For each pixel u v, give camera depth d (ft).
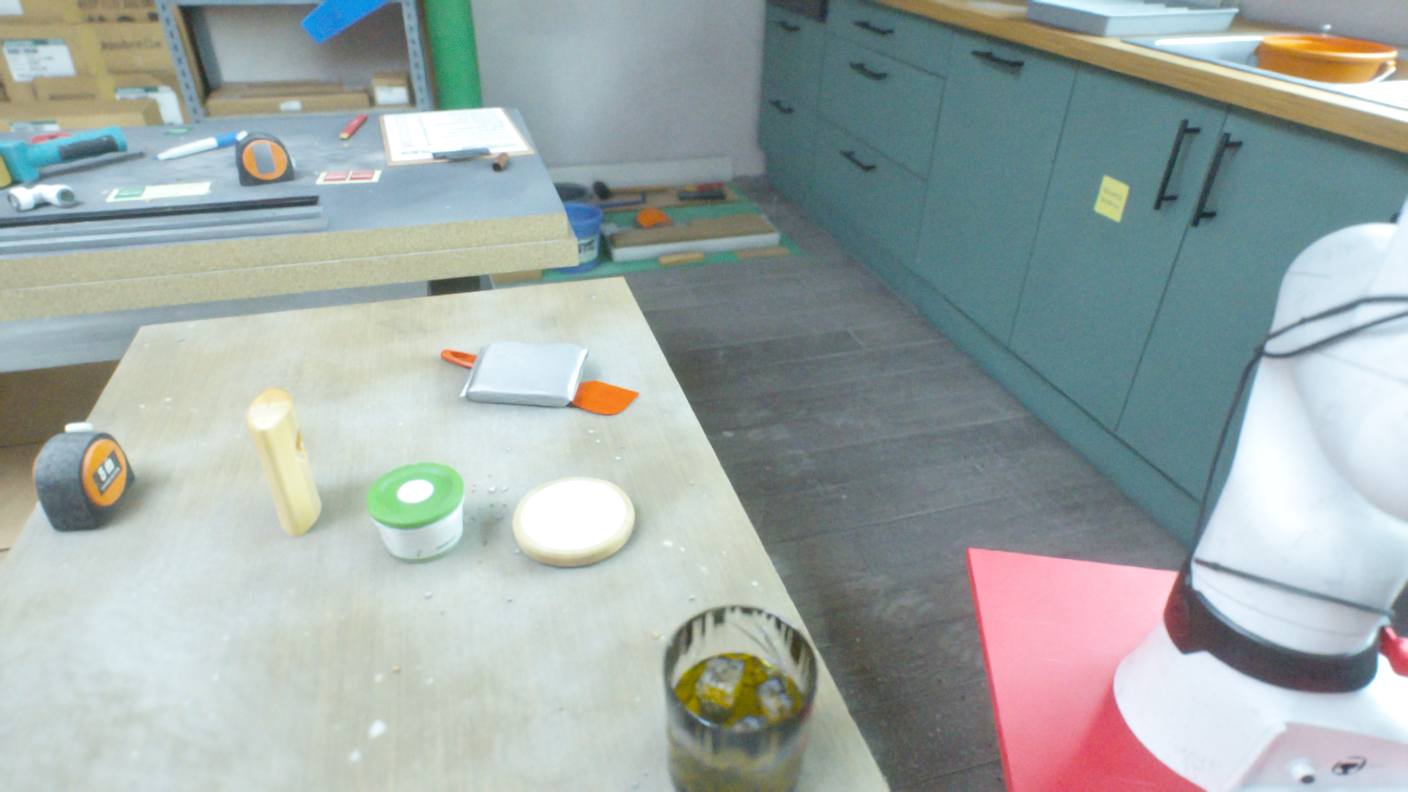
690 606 2.025
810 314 8.609
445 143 4.463
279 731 1.714
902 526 5.819
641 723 1.745
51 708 1.753
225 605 2.002
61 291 3.207
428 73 10.351
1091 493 6.173
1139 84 5.336
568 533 2.165
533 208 3.675
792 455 6.510
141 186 3.820
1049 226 6.326
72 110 7.834
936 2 7.124
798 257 9.915
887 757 4.290
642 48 10.931
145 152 4.265
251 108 8.955
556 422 2.690
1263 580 1.755
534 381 2.759
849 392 7.320
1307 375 1.571
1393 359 1.362
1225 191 4.846
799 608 5.151
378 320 3.272
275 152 3.822
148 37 8.807
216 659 1.866
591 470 2.478
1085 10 5.710
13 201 3.510
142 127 4.661
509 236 3.621
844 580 5.365
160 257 3.255
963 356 7.909
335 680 1.823
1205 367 5.143
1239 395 1.984
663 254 9.762
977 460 6.505
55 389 4.904
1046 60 6.119
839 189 9.696
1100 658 2.338
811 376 7.540
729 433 6.736
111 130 4.056
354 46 9.969
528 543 2.131
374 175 4.007
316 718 1.742
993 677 2.275
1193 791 2.002
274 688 1.803
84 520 2.189
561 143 11.266
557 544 2.129
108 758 1.657
